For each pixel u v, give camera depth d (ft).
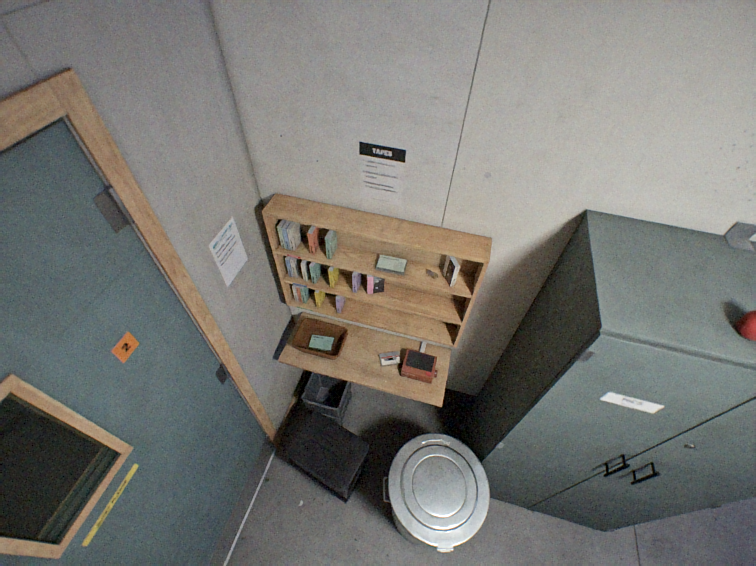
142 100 2.672
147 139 2.789
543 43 2.692
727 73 2.545
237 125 3.817
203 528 5.140
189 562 4.969
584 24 2.551
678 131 2.883
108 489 3.220
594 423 3.712
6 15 1.825
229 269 4.284
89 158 2.394
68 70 2.120
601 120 2.968
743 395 2.794
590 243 3.257
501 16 2.639
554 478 5.170
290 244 4.655
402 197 4.051
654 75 2.660
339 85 3.313
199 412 4.361
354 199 4.250
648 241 3.299
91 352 2.738
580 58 2.700
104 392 2.938
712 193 3.163
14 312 2.167
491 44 2.780
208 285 3.961
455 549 6.436
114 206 2.641
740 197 3.127
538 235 3.953
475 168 3.567
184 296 3.559
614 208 3.498
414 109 3.297
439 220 4.153
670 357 2.693
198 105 3.219
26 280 2.191
